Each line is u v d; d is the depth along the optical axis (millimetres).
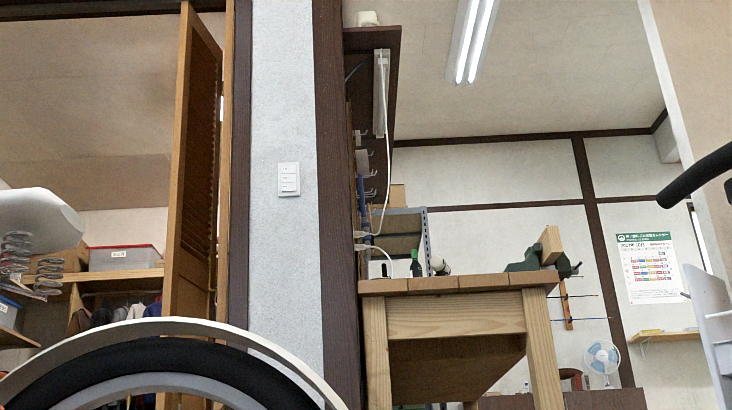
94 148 4413
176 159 2227
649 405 4700
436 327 2041
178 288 2118
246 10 2416
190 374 658
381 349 1995
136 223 5254
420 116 5209
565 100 5115
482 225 5243
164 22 3322
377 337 2010
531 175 5415
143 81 3764
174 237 2117
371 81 2740
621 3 4124
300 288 2019
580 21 4261
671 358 4829
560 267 2202
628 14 4224
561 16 4205
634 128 5569
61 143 4331
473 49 4382
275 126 2242
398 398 3133
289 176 2154
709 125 3411
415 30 4250
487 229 5230
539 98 5068
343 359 1929
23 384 682
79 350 696
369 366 1976
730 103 3463
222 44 3505
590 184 5376
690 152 3365
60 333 4910
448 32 4287
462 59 4411
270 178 2165
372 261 5128
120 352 659
